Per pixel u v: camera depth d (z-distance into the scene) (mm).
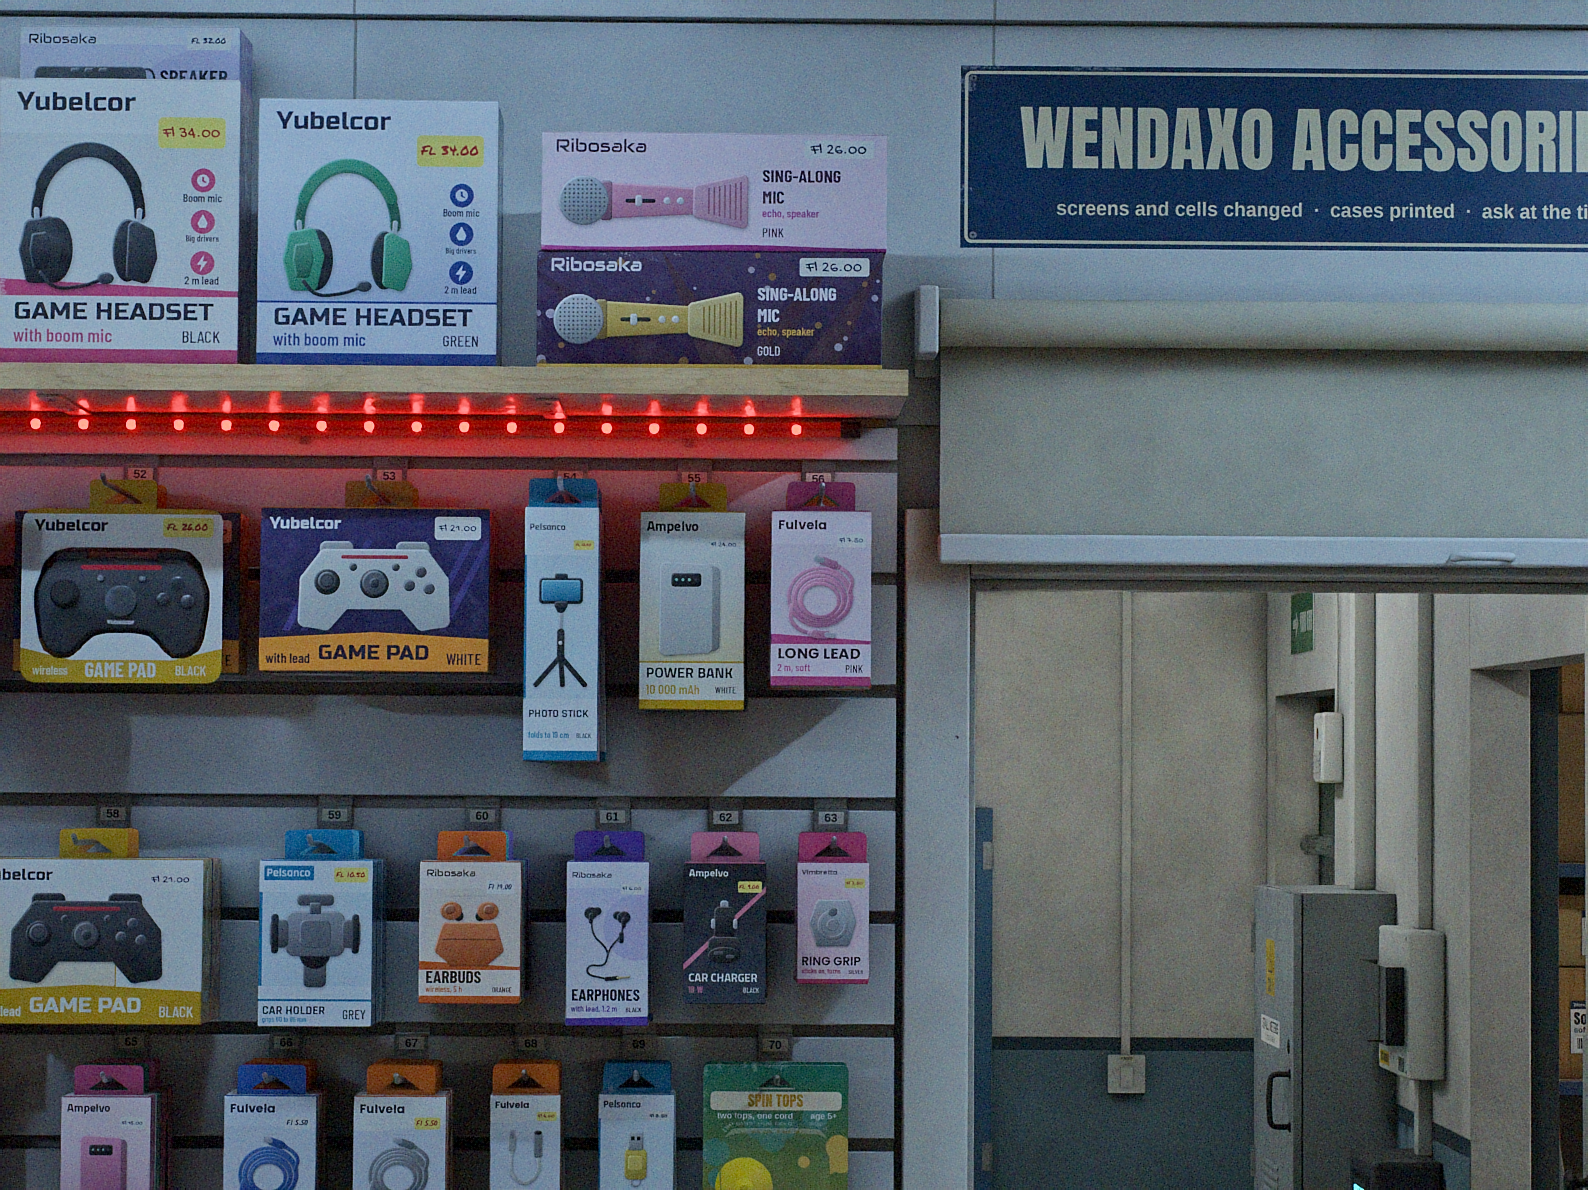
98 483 3483
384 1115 3439
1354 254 3621
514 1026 3579
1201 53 3627
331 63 3616
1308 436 3579
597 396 3399
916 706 3582
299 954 3411
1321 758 8028
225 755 3573
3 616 3576
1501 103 3629
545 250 3397
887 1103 3568
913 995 3571
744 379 3374
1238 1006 9167
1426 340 3551
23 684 3586
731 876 3434
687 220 3397
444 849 3432
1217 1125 9153
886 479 3592
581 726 3411
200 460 3596
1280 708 9057
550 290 3395
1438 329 3546
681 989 3570
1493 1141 6627
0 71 3611
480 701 3579
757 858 3450
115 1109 3418
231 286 3384
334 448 3587
